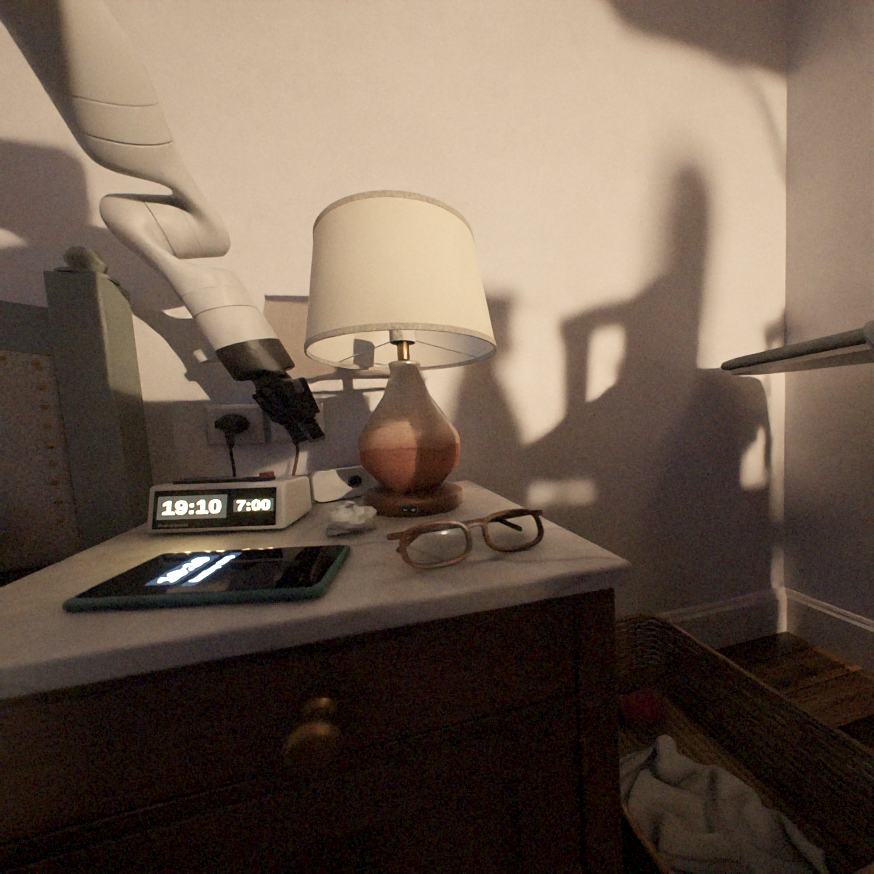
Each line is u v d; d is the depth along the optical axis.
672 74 0.668
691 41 0.675
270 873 0.199
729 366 0.643
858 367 0.669
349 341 0.471
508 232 0.600
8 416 0.381
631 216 0.661
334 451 0.546
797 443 0.773
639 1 0.641
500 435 0.616
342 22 0.516
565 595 0.214
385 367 0.510
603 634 0.238
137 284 0.469
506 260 0.602
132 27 0.453
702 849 0.377
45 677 0.149
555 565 0.226
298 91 0.506
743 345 0.750
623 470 0.688
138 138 0.255
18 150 0.431
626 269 0.665
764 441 0.781
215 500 0.323
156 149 0.267
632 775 0.482
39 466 0.390
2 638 0.166
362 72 0.527
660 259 0.683
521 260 0.609
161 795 0.176
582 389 0.654
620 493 0.689
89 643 0.159
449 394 0.589
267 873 0.199
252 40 0.488
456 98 0.565
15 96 0.428
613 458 0.680
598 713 0.240
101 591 0.197
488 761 0.223
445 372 0.585
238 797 0.185
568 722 0.237
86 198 0.451
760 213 0.742
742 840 0.395
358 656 0.198
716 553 0.762
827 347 0.470
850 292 0.672
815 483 0.747
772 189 0.747
